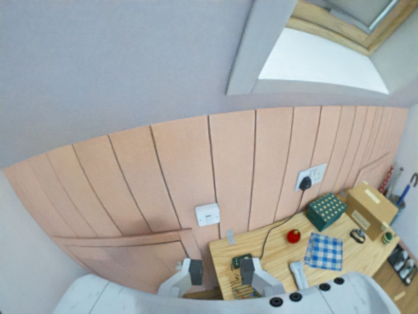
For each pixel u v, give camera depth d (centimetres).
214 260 52.3
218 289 95.4
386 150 77.3
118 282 66.9
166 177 41.8
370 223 44.9
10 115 11.0
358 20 26.9
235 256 53.2
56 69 11.4
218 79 25.0
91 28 9.6
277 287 7.6
